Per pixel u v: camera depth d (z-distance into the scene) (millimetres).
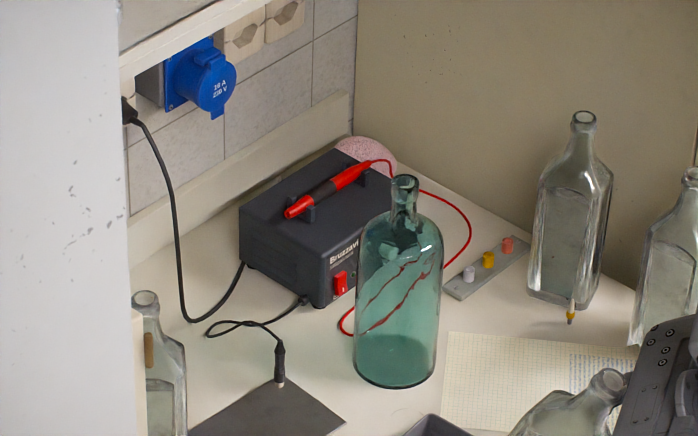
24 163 812
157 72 1998
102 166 853
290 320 2102
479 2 2156
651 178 2097
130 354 933
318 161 2190
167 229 2181
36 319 865
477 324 2105
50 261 855
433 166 2335
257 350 2062
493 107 2217
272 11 2106
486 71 2198
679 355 1537
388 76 2317
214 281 2150
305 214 2103
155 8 1783
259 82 2220
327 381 2027
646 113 2060
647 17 1998
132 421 959
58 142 823
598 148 2132
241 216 2123
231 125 2216
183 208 2187
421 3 2221
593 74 2087
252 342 2072
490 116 2227
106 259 885
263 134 2272
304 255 2075
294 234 2084
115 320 911
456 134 2281
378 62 2318
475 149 2270
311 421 1969
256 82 2216
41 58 792
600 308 2132
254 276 2159
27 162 814
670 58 2002
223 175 2219
